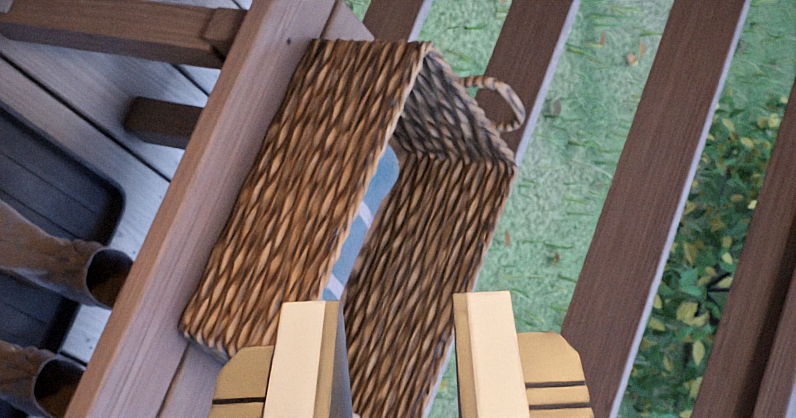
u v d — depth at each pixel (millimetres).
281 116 1244
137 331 1138
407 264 1397
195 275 1192
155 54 1363
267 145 1233
